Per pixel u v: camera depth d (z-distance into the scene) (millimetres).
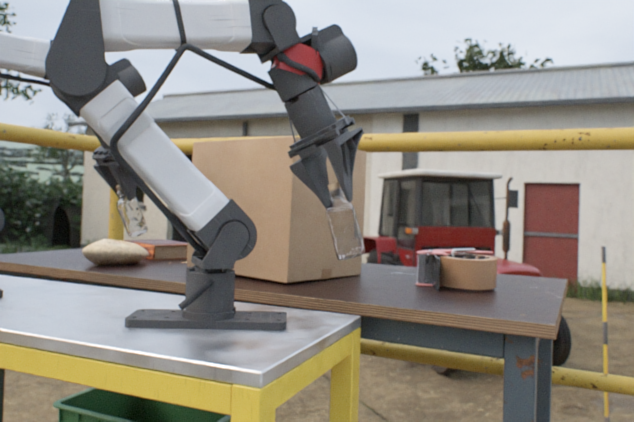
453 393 4658
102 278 1015
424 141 1336
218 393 533
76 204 16721
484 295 909
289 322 731
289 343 622
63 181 16719
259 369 522
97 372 588
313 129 743
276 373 543
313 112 739
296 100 748
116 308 783
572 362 5733
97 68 615
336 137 729
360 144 1407
